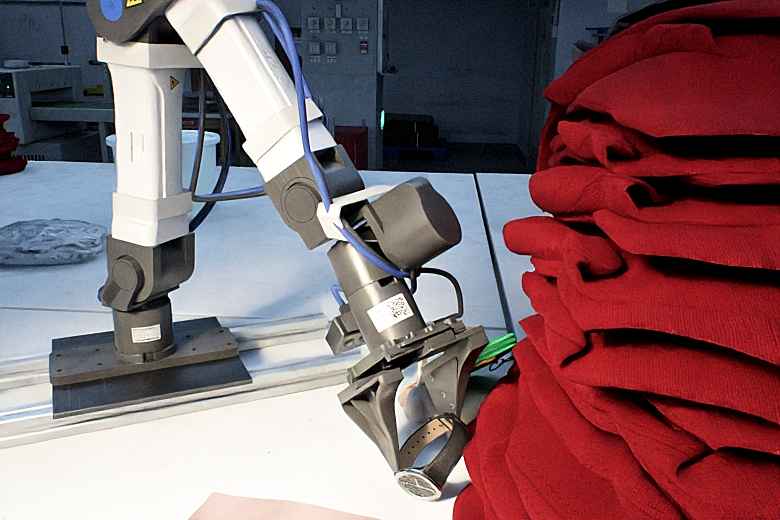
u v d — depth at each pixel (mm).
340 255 640
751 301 386
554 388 558
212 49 638
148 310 769
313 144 635
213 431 733
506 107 8423
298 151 621
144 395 728
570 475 487
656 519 356
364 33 5589
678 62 628
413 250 608
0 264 1242
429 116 8285
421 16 8183
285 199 631
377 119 5932
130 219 727
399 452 631
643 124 510
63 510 608
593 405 467
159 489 638
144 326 770
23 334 958
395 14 8195
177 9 631
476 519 602
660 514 362
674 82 598
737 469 361
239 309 1059
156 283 738
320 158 671
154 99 684
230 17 627
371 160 5898
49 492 631
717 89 575
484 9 8115
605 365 406
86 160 6087
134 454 690
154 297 782
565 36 5790
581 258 445
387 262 612
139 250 728
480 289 1163
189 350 810
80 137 5990
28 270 1214
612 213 511
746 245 392
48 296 1097
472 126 8516
